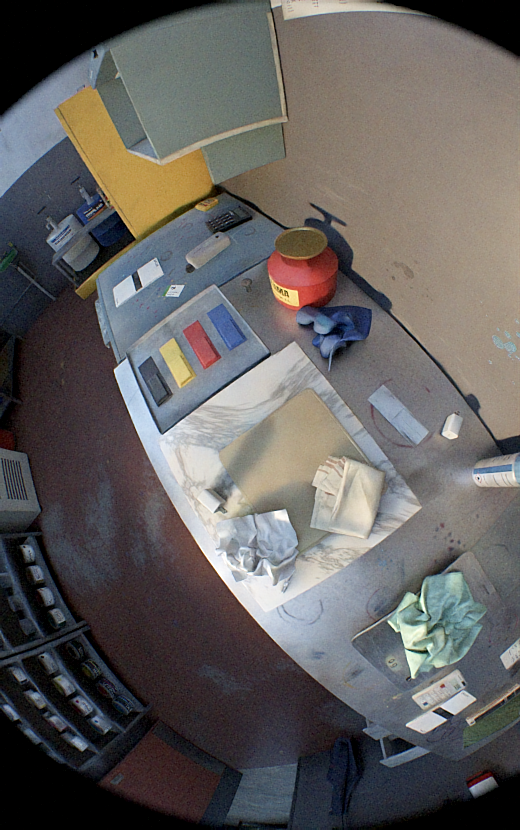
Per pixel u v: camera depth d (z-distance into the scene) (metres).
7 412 1.776
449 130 0.151
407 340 0.592
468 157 0.170
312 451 0.518
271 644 1.168
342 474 0.491
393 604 0.449
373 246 0.490
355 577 0.474
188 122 0.230
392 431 0.543
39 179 0.795
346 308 0.610
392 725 0.325
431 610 0.394
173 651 1.159
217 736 0.882
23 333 2.013
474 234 0.269
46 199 1.065
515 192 0.158
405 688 0.349
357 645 0.402
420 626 0.366
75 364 1.765
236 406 0.556
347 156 0.327
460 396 0.549
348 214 0.469
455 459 0.516
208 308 0.655
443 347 0.522
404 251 0.426
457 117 0.122
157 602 1.264
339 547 0.471
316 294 0.567
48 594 1.091
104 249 1.933
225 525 0.485
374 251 0.500
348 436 0.519
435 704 0.325
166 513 1.410
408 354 0.583
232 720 0.960
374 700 0.370
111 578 1.310
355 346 0.597
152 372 0.617
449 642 0.350
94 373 1.711
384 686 0.383
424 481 0.511
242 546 0.470
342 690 0.390
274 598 0.452
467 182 0.207
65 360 1.797
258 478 0.513
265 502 0.500
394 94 0.143
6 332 1.755
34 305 1.911
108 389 1.657
